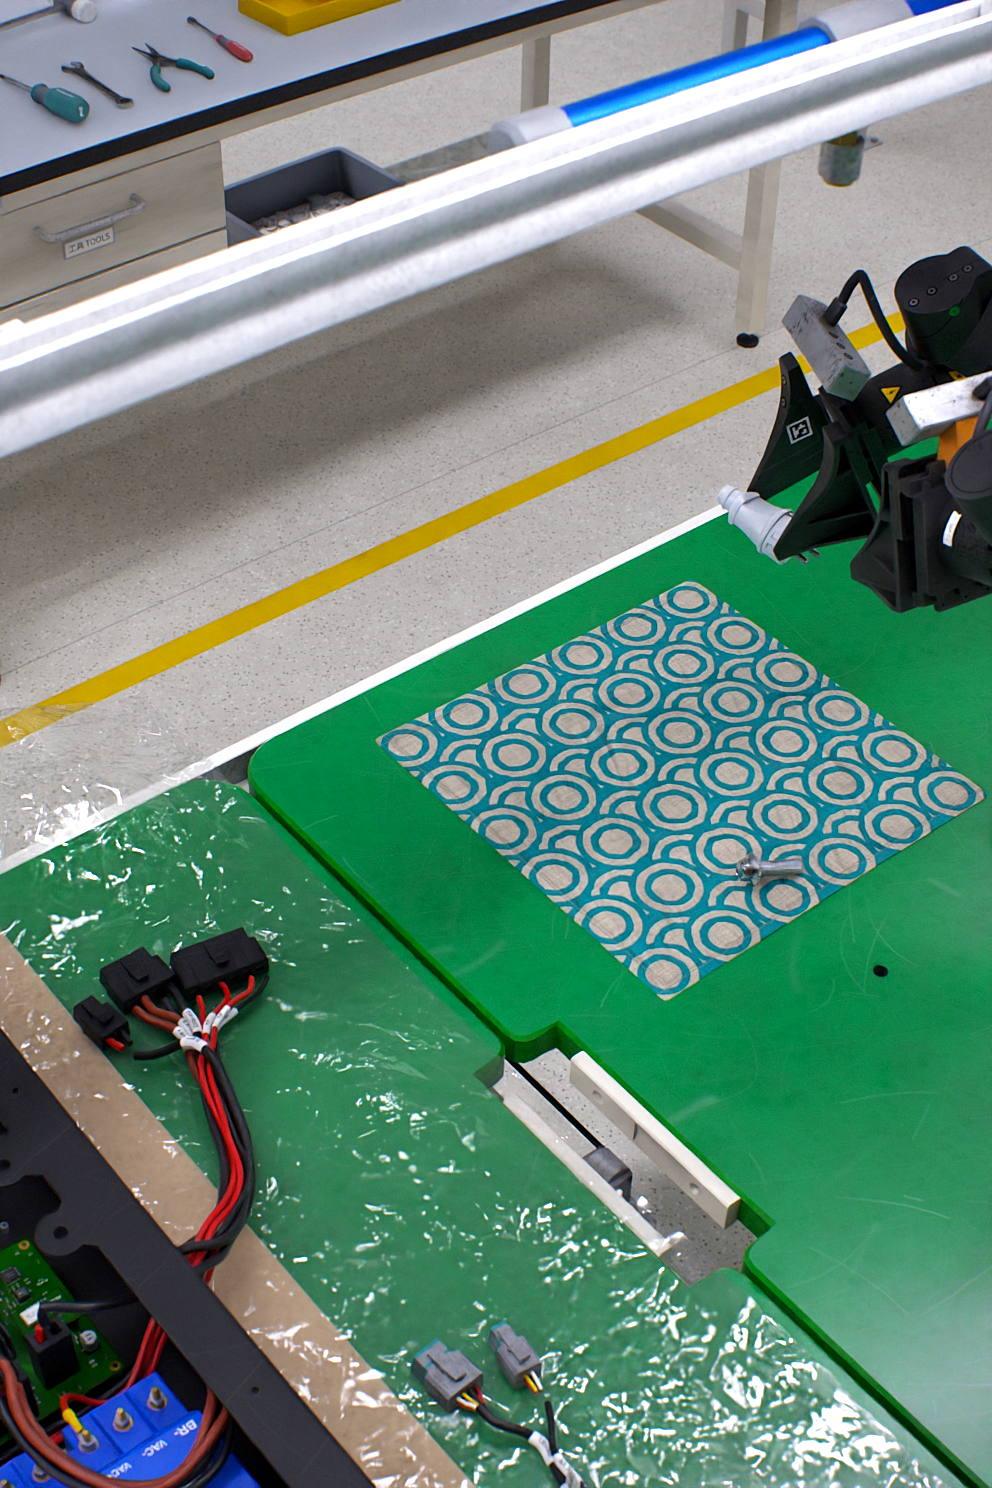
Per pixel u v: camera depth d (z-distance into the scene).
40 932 1.512
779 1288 1.299
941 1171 1.369
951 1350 1.266
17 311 2.596
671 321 3.690
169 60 2.657
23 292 2.585
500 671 1.739
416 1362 1.236
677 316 3.703
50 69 2.659
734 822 1.611
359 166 3.473
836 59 1.020
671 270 3.826
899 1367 1.257
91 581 3.103
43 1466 1.101
